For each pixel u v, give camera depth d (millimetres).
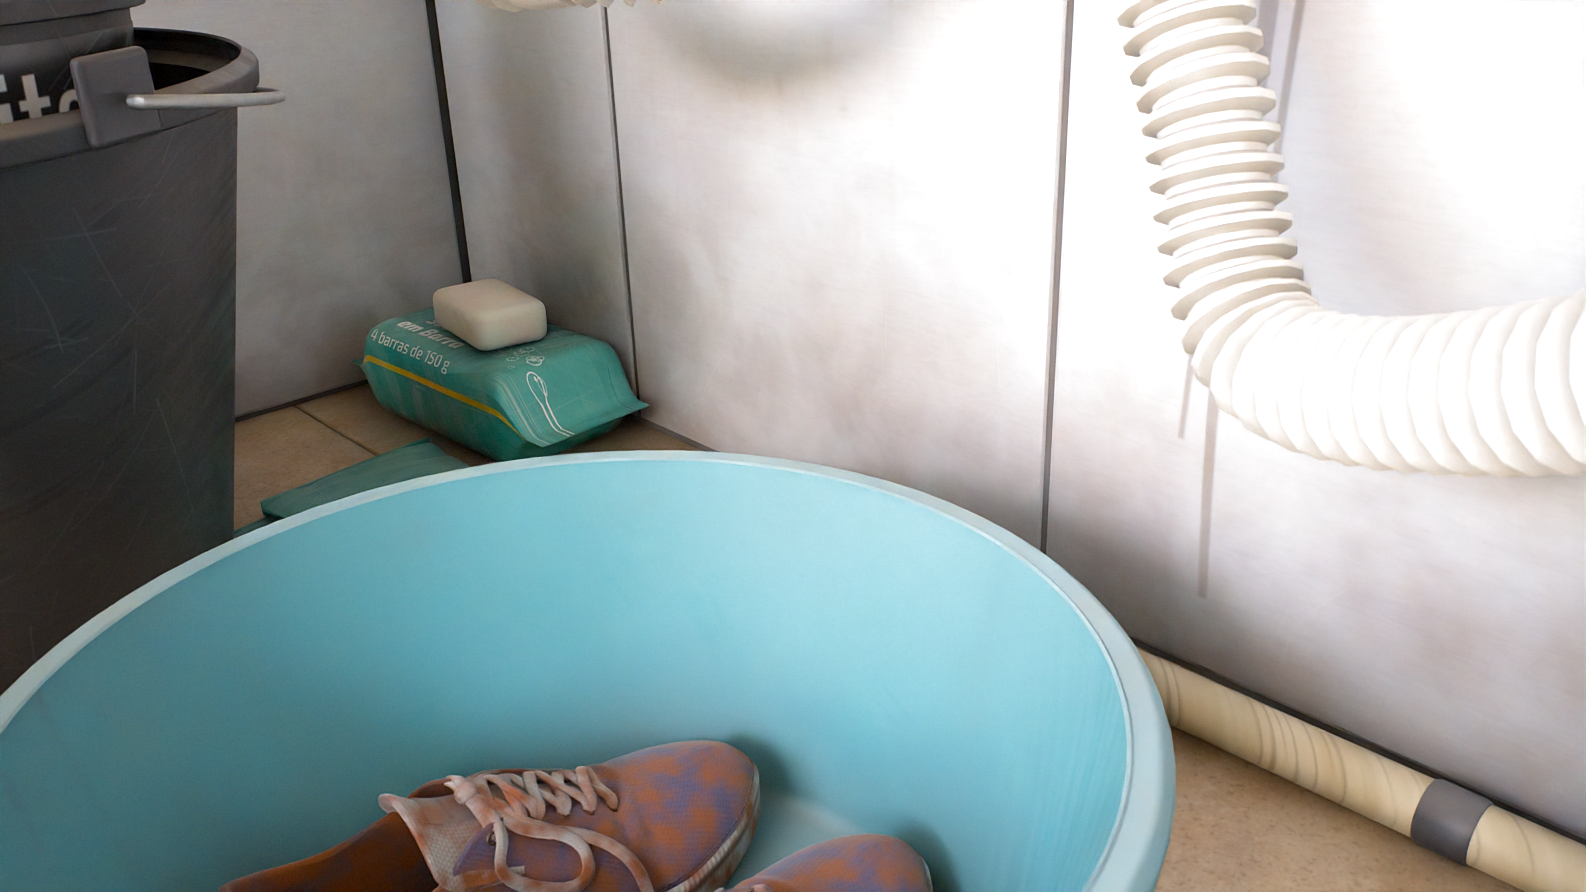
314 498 767
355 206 923
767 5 683
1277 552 561
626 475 542
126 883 417
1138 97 414
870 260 685
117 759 430
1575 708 489
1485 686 512
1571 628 482
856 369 717
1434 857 503
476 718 538
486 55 888
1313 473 538
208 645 470
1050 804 420
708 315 798
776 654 537
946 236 642
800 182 705
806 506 526
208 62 627
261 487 820
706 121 746
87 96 449
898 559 505
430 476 531
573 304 902
